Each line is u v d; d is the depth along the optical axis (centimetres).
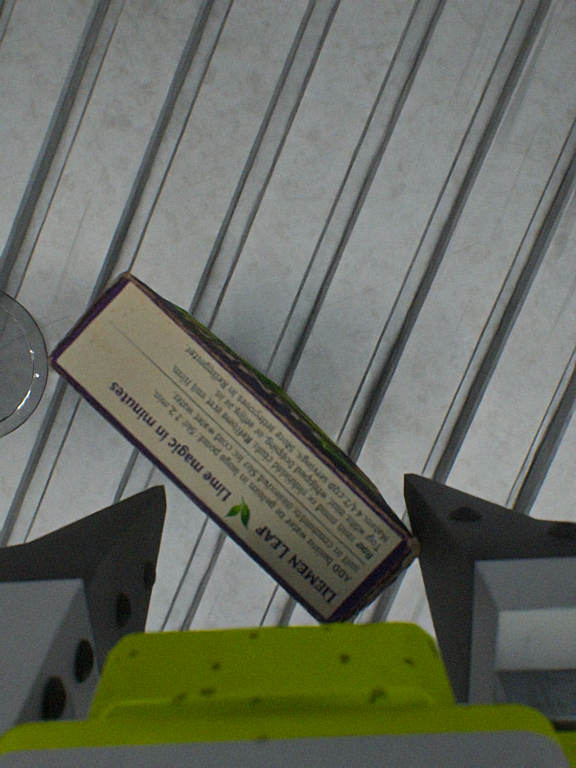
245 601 27.1
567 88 25.5
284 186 25.5
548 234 26.2
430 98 25.4
